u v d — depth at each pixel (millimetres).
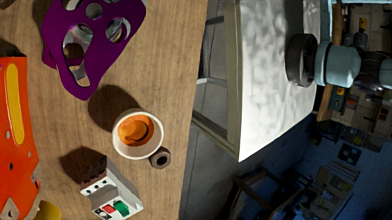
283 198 1757
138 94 196
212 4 1197
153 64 194
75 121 161
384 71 170
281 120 436
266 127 398
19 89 100
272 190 3601
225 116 1695
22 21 92
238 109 331
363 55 213
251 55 287
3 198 59
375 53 186
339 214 2864
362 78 218
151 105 210
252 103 332
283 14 304
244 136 355
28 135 120
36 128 133
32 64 114
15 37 93
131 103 195
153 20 174
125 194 174
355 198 2577
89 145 178
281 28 314
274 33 305
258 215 3729
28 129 121
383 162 2099
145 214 268
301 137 3448
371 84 201
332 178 3269
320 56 284
